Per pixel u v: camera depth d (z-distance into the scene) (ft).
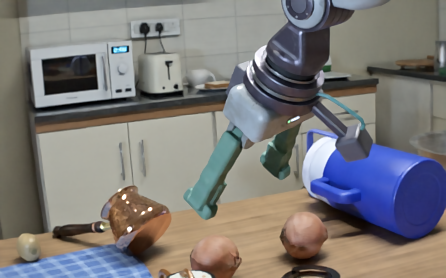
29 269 3.186
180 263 3.212
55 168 8.390
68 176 8.480
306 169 3.872
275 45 1.645
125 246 3.164
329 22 1.523
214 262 2.801
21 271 3.161
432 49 12.575
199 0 10.484
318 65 1.654
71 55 8.643
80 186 8.570
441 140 4.449
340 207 3.668
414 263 3.000
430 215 3.342
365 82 9.934
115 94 8.989
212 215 1.900
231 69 10.934
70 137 8.395
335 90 9.829
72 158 8.457
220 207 4.101
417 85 10.734
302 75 1.641
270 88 1.672
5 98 9.588
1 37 9.389
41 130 8.219
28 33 9.517
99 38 9.966
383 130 11.928
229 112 1.750
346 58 11.810
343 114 9.810
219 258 2.809
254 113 1.680
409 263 3.006
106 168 8.666
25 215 10.042
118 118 8.597
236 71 1.810
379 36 12.011
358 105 10.054
